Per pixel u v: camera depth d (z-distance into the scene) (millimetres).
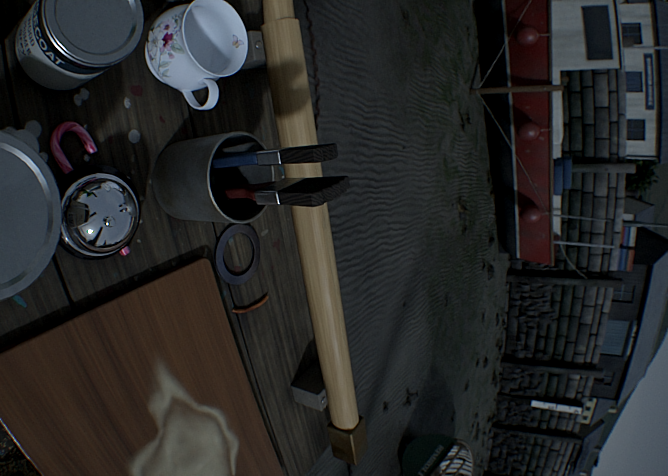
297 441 669
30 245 208
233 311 522
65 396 313
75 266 339
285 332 626
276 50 461
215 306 481
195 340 455
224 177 473
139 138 392
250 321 556
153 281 404
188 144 393
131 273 394
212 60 436
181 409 436
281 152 338
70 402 317
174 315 428
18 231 201
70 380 319
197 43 425
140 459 382
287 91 475
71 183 309
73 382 322
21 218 202
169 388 420
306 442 695
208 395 473
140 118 390
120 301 369
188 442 442
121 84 365
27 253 207
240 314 539
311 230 534
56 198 219
